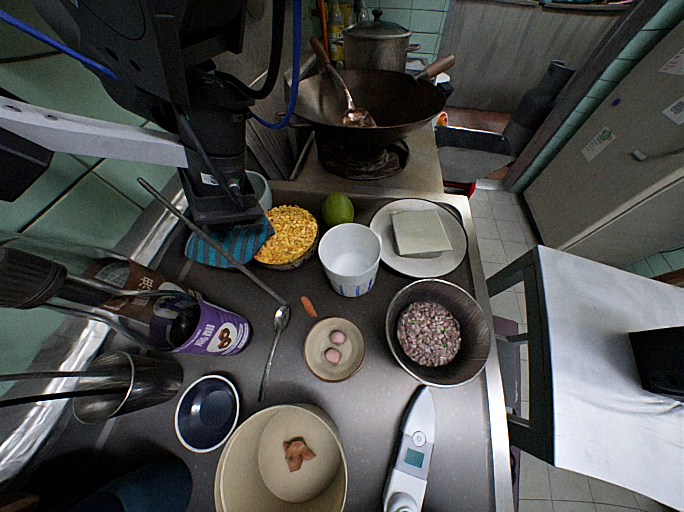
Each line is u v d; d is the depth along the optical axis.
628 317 0.286
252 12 0.375
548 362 0.267
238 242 0.260
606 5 1.362
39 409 0.158
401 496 0.170
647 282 0.316
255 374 0.248
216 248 0.147
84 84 0.168
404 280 0.308
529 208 1.378
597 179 0.846
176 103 0.110
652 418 0.218
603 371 0.250
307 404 0.218
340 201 0.309
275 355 0.259
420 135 0.556
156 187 0.263
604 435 0.214
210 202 0.180
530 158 1.268
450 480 0.192
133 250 0.242
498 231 1.338
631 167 0.698
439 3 0.708
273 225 0.283
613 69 0.764
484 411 0.222
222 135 0.151
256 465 0.197
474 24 1.609
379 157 0.493
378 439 0.213
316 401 0.233
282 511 0.171
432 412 0.211
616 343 0.268
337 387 0.240
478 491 0.185
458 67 1.943
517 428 0.279
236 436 0.170
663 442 0.206
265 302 0.295
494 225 1.364
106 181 0.203
